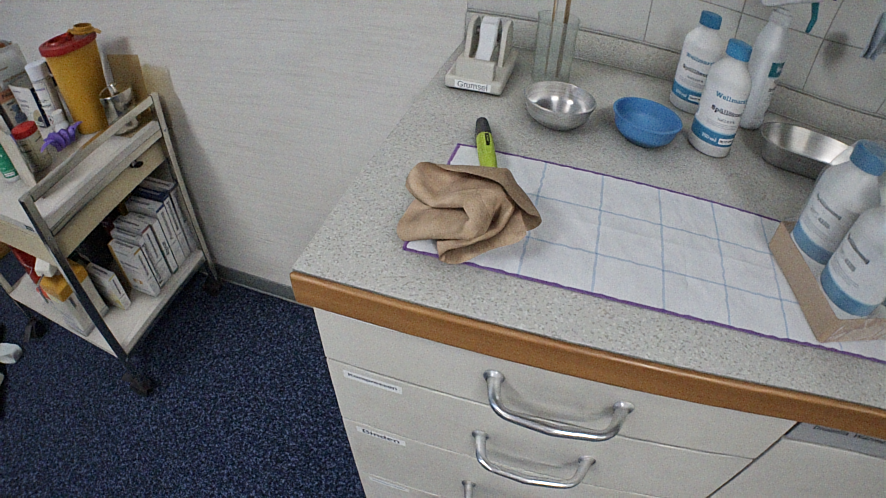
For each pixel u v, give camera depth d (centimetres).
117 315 120.7
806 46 62.5
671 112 58.8
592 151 57.2
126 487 105.3
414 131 58.8
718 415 41.0
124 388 126.9
